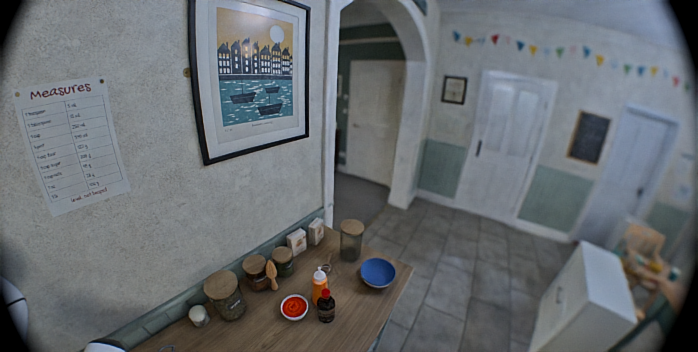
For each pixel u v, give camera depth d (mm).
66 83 239
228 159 655
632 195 1547
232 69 571
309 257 941
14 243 171
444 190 3125
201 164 578
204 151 558
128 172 403
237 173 697
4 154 151
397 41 2856
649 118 1242
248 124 677
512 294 1565
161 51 396
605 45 1325
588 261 951
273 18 623
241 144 673
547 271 1750
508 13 1897
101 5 244
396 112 3235
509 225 2623
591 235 1998
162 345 454
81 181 306
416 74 2376
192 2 396
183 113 495
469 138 2699
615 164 1663
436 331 1334
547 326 1016
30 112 187
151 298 486
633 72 1194
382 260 871
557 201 2147
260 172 783
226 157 626
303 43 764
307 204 1083
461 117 2682
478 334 1262
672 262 1044
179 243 558
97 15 246
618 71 1314
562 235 2164
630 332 592
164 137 467
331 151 1118
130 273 429
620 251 1073
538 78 1939
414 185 3193
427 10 1909
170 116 467
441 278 1837
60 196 265
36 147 210
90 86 284
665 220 1167
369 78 3330
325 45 873
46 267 233
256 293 728
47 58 191
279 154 841
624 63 1238
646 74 1090
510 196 2549
